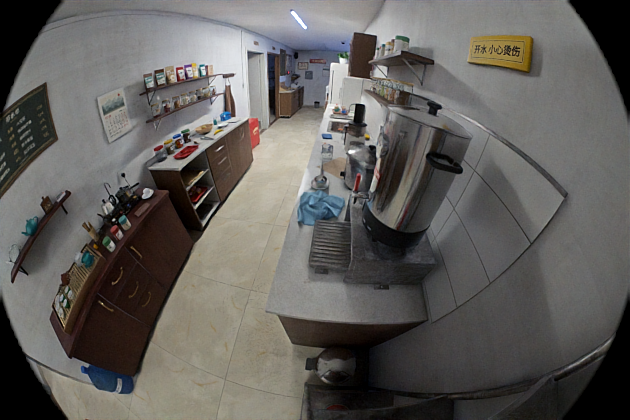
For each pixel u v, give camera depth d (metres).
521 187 0.234
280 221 2.091
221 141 1.954
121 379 0.423
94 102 0.547
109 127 0.775
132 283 0.834
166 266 1.234
